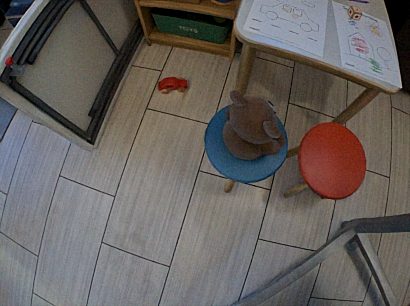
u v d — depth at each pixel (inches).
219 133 30.25
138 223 38.58
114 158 41.21
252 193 39.63
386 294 30.32
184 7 34.84
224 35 40.62
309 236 37.74
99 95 38.97
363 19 25.16
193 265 36.93
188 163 40.91
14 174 40.56
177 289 35.95
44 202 39.29
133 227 38.42
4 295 34.20
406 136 41.88
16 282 35.18
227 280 36.28
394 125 42.47
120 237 38.00
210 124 30.54
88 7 29.45
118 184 40.13
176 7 35.04
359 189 39.45
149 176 40.43
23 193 39.65
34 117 27.39
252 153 25.27
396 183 39.52
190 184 40.08
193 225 38.50
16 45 20.41
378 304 33.78
